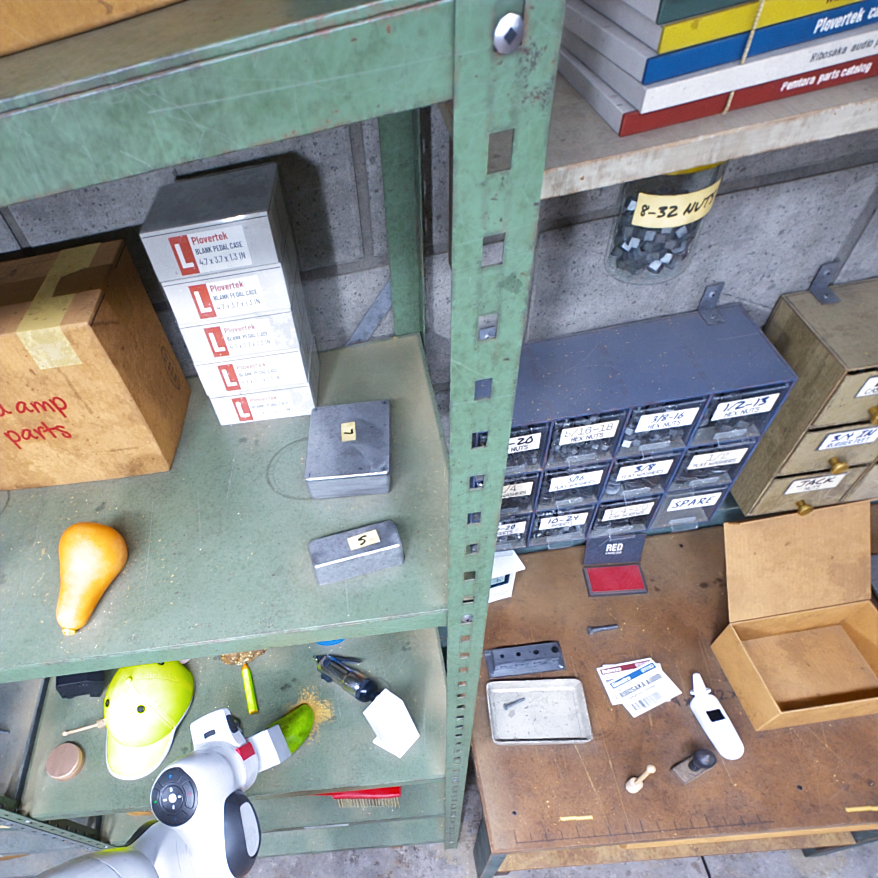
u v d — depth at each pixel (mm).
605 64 417
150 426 650
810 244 711
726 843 1411
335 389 734
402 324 759
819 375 712
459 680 668
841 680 969
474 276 270
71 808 1135
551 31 199
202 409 761
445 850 1728
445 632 1517
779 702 967
